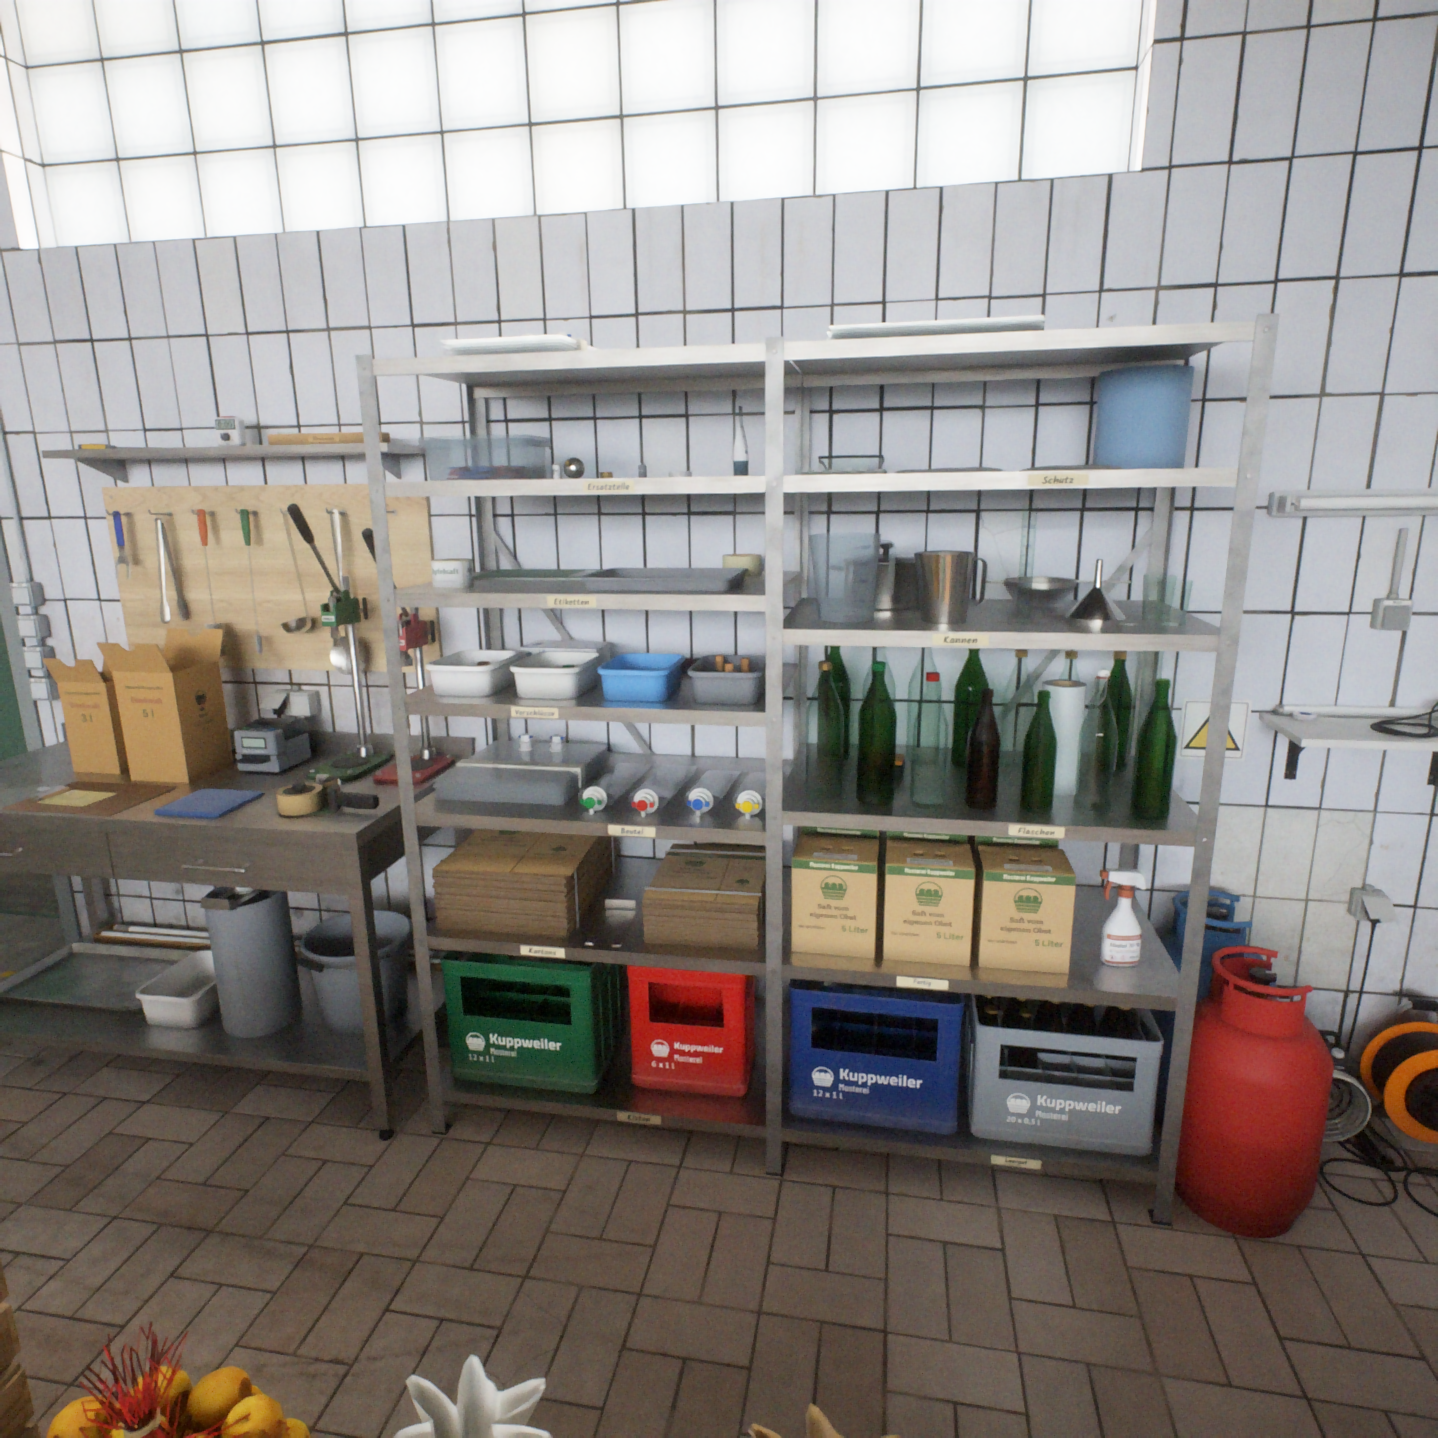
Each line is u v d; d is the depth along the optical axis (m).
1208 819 1.874
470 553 2.648
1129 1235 2.075
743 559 2.328
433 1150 2.371
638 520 2.535
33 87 2.699
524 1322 1.880
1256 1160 1.991
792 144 2.365
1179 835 1.896
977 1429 1.658
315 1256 2.051
